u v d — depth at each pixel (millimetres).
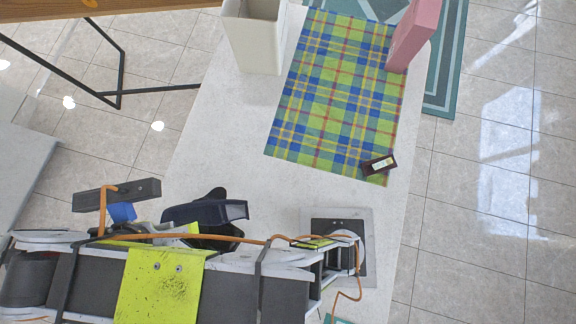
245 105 726
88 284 211
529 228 1350
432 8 574
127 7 805
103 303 205
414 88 735
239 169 679
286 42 777
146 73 1601
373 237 618
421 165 1440
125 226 352
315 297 279
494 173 1425
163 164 1453
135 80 1589
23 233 237
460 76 1579
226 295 195
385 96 728
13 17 803
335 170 676
